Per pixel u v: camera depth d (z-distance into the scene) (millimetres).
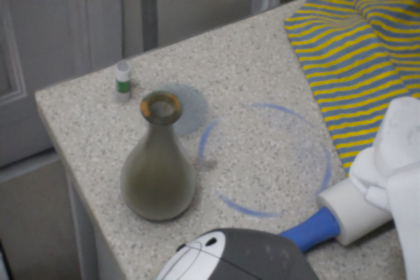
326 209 676
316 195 730
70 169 729
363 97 796
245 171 738
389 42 837
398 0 847
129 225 695
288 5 866
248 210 714
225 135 759
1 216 1678
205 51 817
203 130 760
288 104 788
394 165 443
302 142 763
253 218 710
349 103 792
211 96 785
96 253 1097
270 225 708
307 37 835
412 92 804
